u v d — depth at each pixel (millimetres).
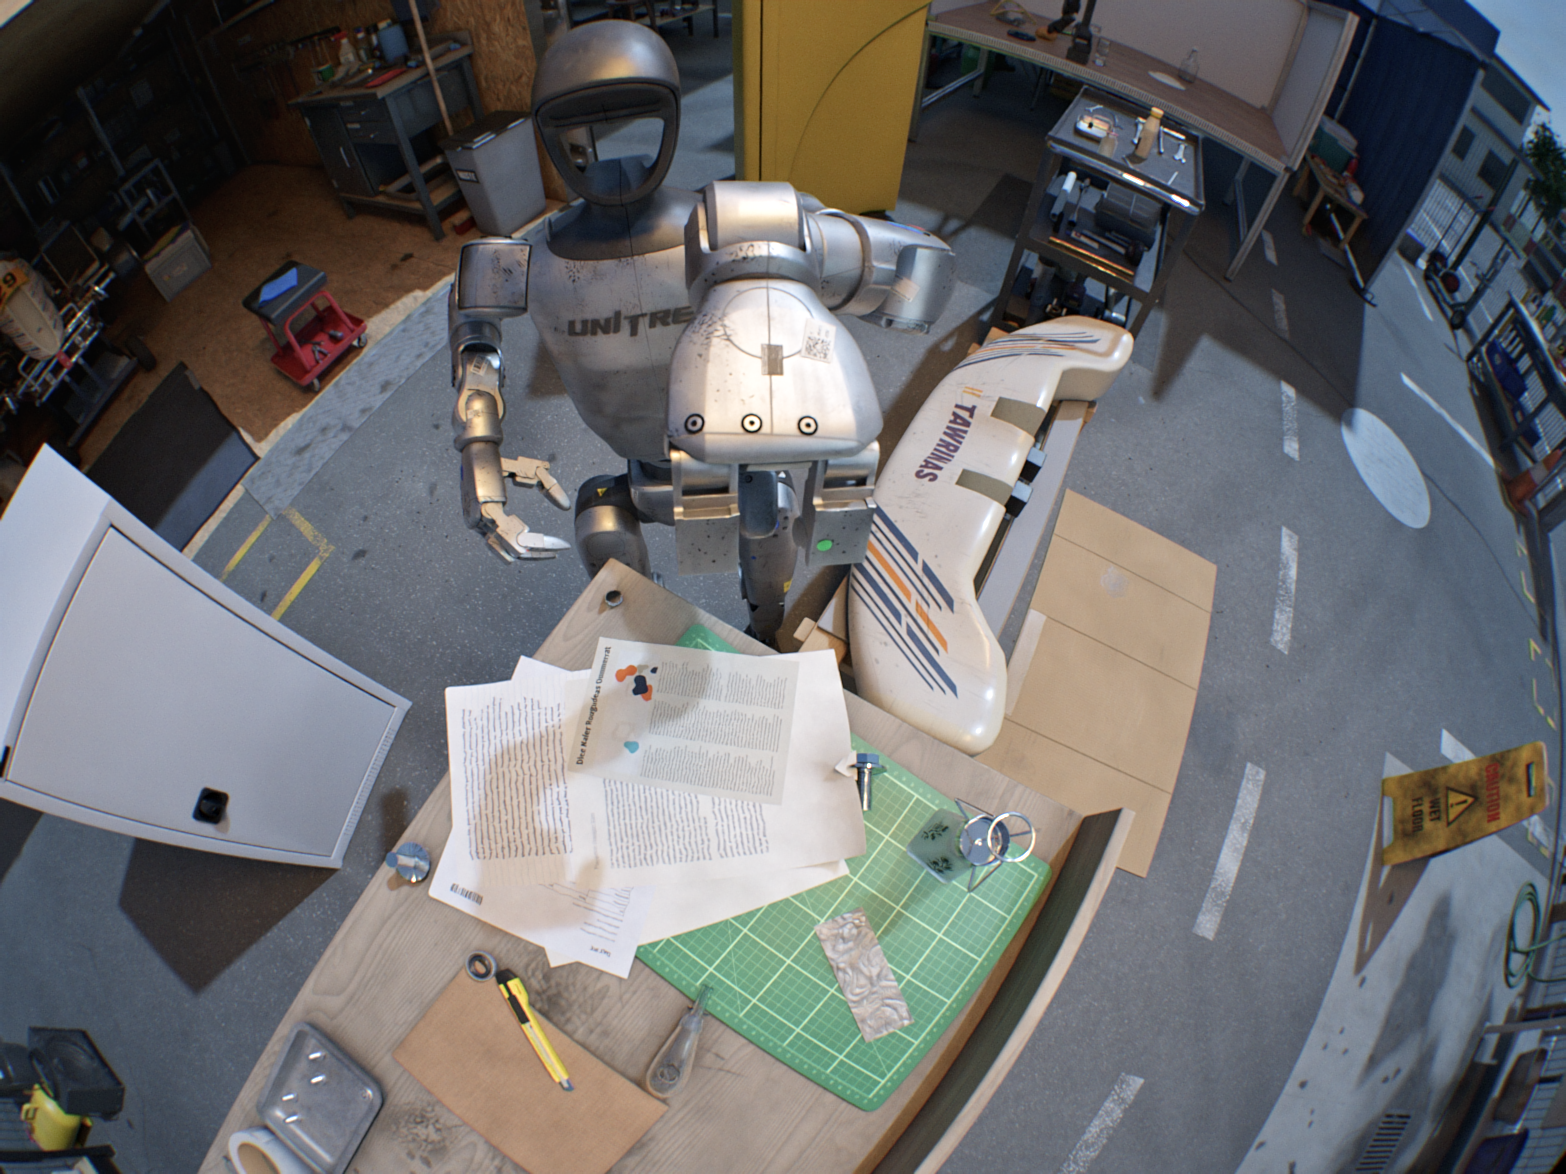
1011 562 1123
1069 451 1248
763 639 1394
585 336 531
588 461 1774
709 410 227
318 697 1088
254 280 2517
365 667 1477
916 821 544
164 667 691
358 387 1985
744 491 303
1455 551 1561
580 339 534
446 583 1594
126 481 1862
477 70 2000
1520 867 841
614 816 550
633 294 505
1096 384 1261
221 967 1031
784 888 518
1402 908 967
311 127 2094
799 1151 391
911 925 497
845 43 1451
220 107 3082
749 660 624
